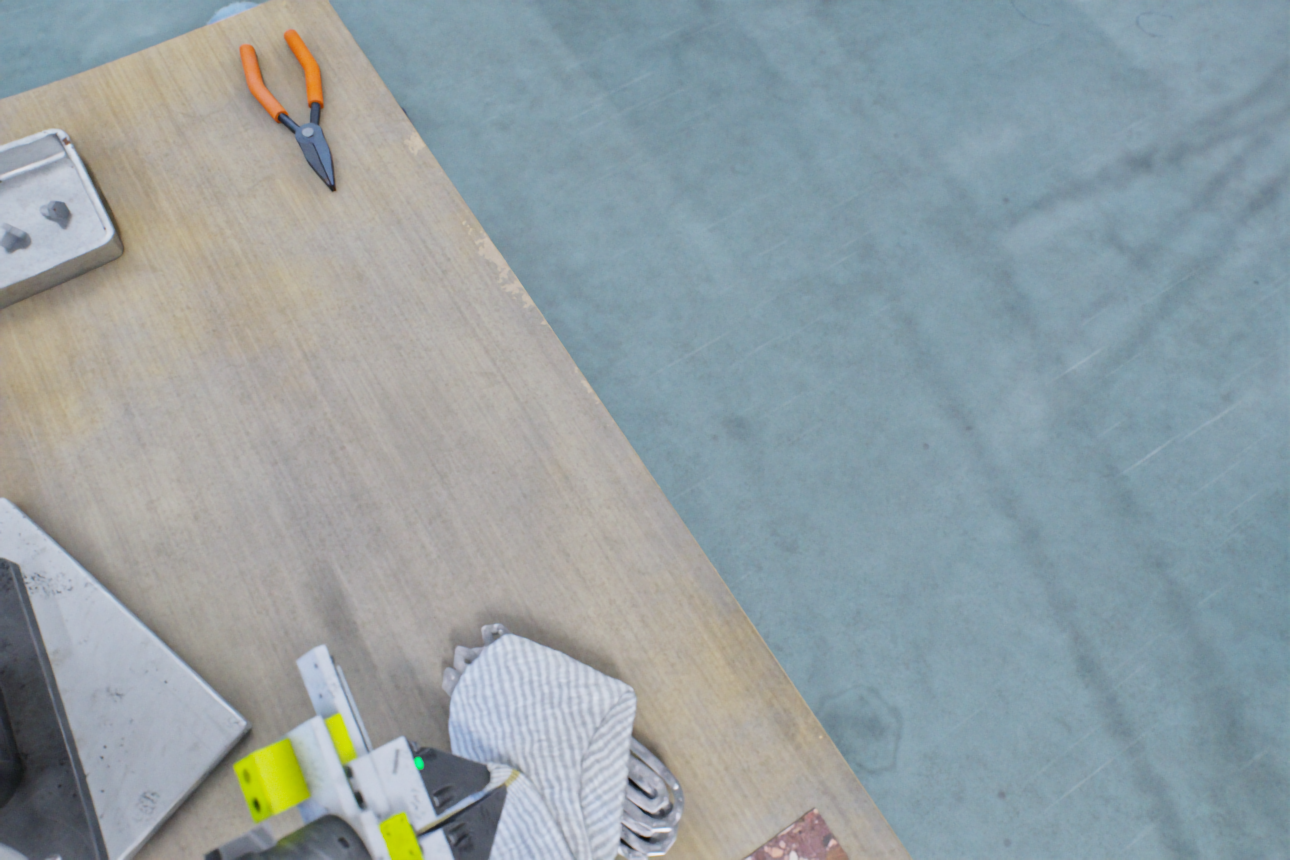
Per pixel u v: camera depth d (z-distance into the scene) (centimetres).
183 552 59.2
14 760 51.4
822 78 160.3
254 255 69.1
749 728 55.0
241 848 38.6
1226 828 110.0
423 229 70.3
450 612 57.8
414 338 66.2
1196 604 121.4
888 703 115.5
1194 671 117.7
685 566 59.2
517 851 50.2
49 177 71.4
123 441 62.5
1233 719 115.2
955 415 132.8
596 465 62.1
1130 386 135.1
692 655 56.8
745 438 130.8
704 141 154.0
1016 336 138.5
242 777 42.5
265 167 72.6
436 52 161.8
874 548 124.1
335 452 62.3
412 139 74.0
